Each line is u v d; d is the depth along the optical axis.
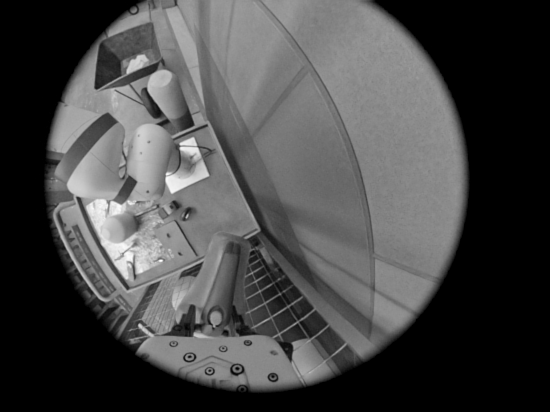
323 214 0.183
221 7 0.130
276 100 0.163
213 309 0.099
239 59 0.183
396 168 0.069
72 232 0.718
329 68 0.080
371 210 0.103
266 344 0.056
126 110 1.051
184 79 1.253
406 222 0.071
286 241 0.455
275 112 0.179
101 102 0.929
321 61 0.082
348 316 0.218
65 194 0.548
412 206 0.064
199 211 0.532
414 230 0.065
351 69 0.066
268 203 0.444
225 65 0.240
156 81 0.298
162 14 1.079
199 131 0.539
